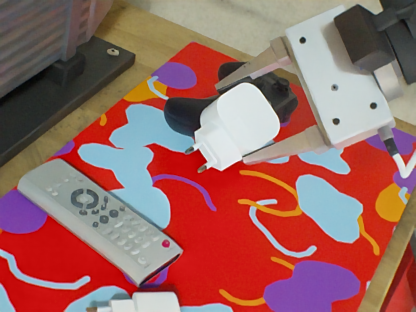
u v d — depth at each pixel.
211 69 0.977
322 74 0.700
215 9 1.372
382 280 0.750
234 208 0.782
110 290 0.666
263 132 0.728
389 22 0.627
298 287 0.715
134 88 0.909
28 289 0.649
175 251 0.690
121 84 0.917
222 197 0.791
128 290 0.670
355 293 0.724
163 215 0.752
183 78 0.948
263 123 0.732
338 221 0.799
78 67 0.869
